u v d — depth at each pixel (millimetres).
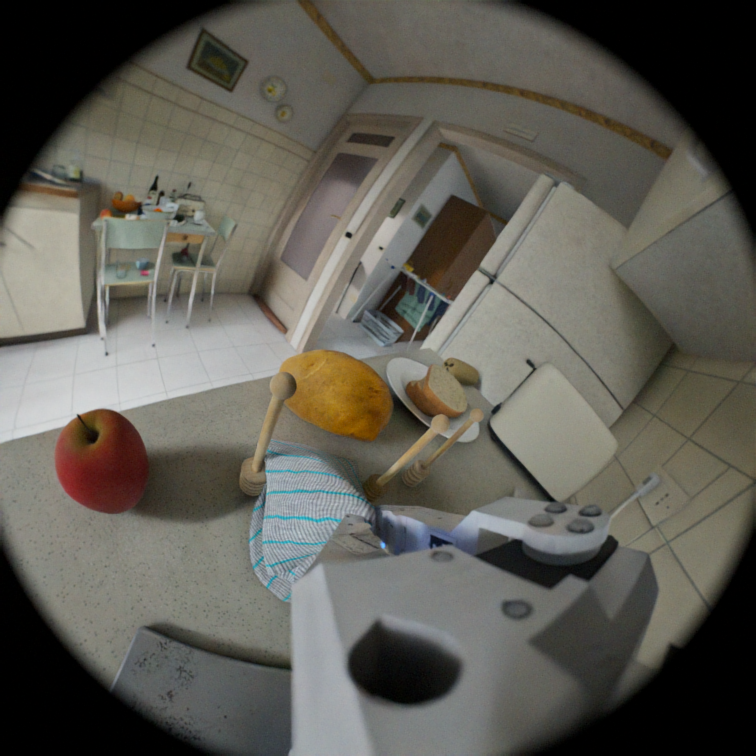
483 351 621
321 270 1654
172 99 402
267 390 237
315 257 1800
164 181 798
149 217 703
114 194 534
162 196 839
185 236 920
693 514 97
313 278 1713
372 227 1425
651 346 325
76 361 606
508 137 735
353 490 102
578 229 384
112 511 59
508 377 594
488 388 631
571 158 587
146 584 56
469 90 688
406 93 904
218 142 853
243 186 1327
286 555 100
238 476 153
